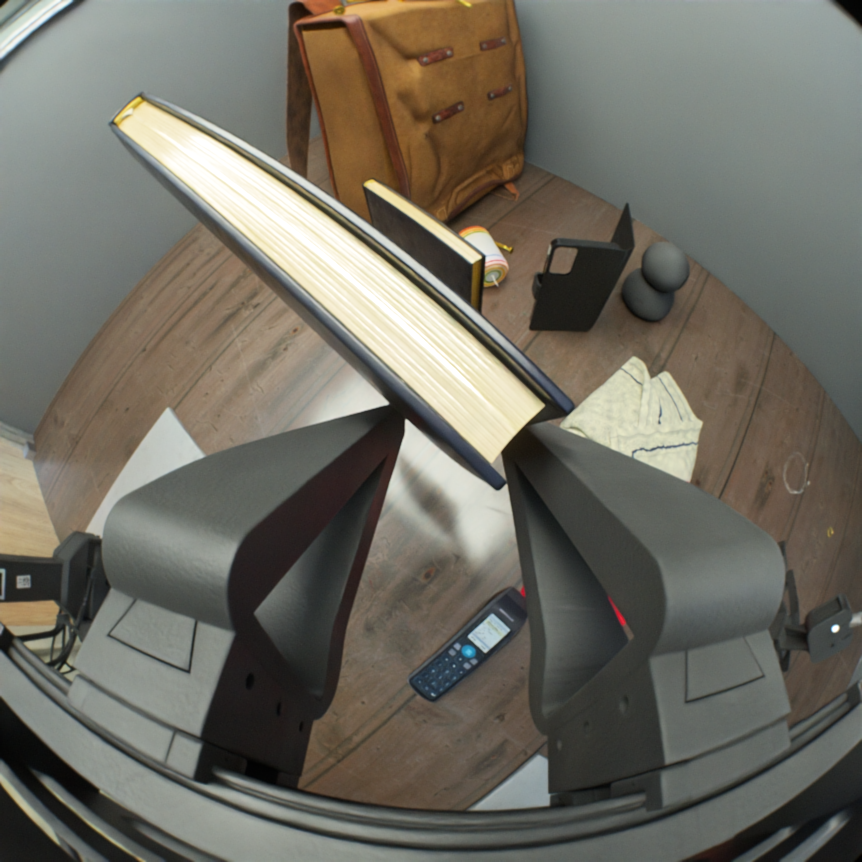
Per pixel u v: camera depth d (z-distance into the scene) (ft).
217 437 1.594
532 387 0.180
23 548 1.388
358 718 1.224
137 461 1.562
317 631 0.204
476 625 1.229
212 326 1.777
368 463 0.245
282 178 0.184
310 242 0.188
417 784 1.117
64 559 0.816
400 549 1.405
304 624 0.206
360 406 1.575
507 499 1.425
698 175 1.231
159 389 1.705
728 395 1.455
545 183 1.898
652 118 1.144
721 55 0.550
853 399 1.199
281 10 1.115
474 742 1.163
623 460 0.193
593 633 0.197
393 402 0.192
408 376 0.184
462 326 0.183
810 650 0.499
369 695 1.251
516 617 1.224
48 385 1.731
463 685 1.240
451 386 0.183
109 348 1.848
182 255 1.991
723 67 0.602
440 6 0.718
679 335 1.558
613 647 0.194
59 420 1.753
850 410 1.258
